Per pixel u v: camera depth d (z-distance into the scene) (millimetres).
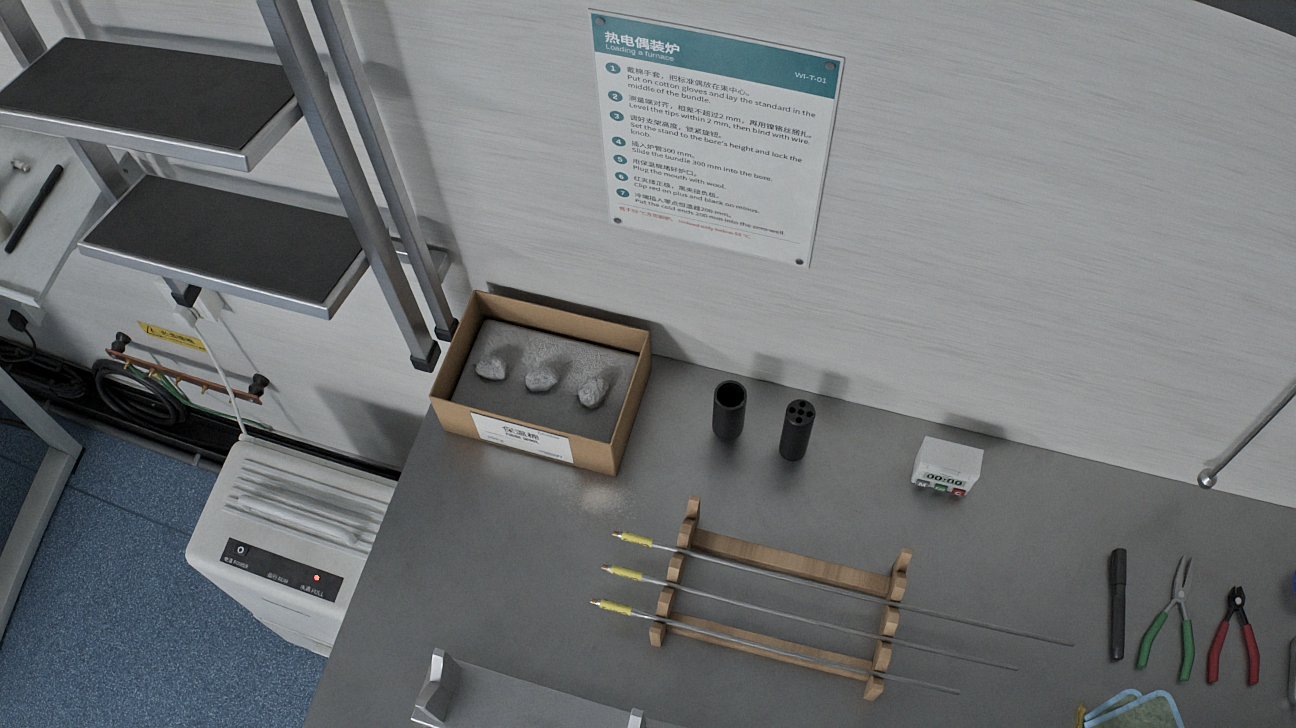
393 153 1095
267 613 1652
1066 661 1106
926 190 908
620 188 1034
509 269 1237
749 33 811
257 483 1538
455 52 927
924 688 1101
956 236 950
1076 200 857
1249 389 1003
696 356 1289
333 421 1901
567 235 1138
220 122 875
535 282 1246
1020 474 1221
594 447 1173
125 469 2115
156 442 2121
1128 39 694
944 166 875
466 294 1321
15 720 1826
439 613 1156
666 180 1002
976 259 969
